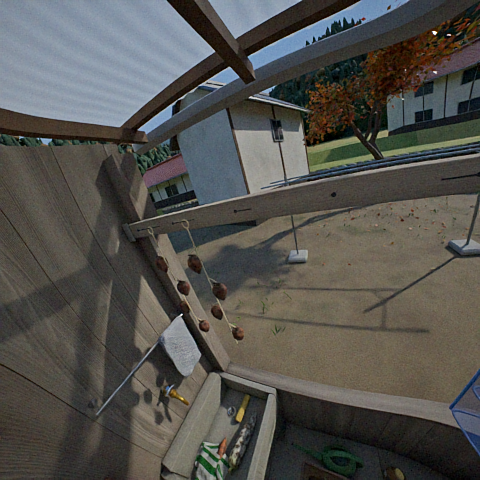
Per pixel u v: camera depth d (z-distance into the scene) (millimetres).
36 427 339
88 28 283
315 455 884
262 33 392
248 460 679
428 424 593
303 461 844
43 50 295
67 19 262
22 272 352
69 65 336
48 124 422
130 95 541
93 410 443
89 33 289
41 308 379
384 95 3570
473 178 211
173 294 782
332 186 301
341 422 857
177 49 409
